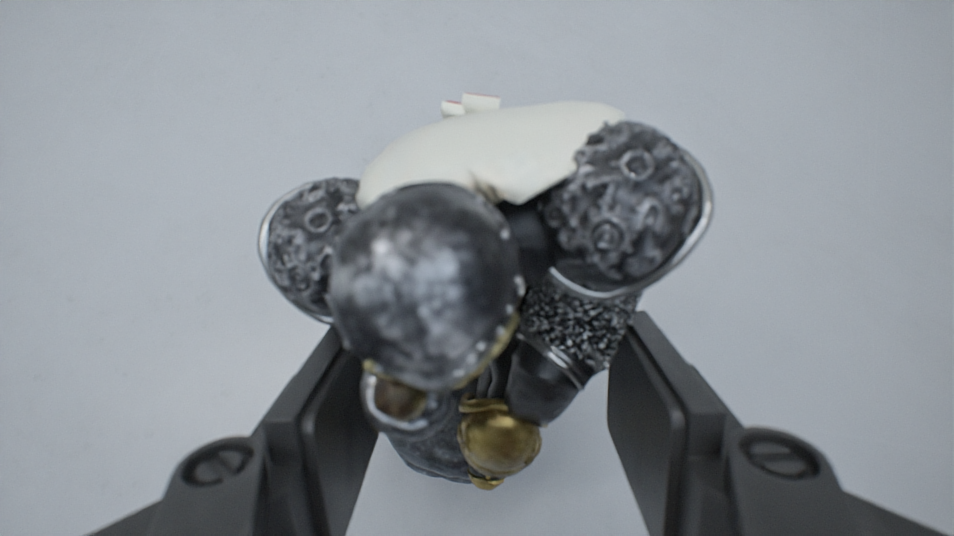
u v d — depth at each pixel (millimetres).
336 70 249
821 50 244
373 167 87
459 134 78
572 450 188
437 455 171
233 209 225
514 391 100
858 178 221
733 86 239
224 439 73
